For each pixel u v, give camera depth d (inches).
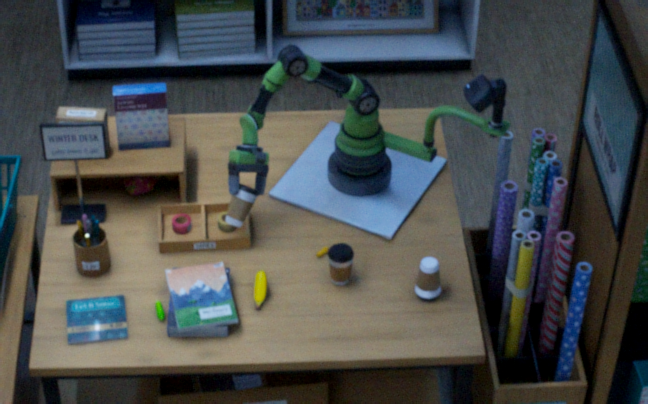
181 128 153.93
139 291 142.14
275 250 147.03
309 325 139.00
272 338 137.60
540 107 214.88
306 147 159.86
